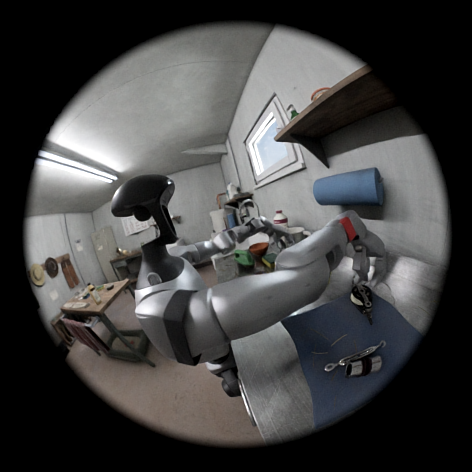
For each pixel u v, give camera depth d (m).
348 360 0.092
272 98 0.512
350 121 0.201
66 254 0.942
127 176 1.630
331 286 0.324
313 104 0.184
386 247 0.243
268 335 0.242
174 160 1.919
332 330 0.183
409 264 0.133
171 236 0.205
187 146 1.604
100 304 0.492
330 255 0.144
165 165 1.968
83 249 1.534
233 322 0.091
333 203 0.366
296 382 0.104
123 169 1.348
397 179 0.148
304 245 0.145
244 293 0.105
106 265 2.033
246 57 0.282
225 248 0.433
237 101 0.856
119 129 0.598
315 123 0.271
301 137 0.371
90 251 1.780
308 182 0.593
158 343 0.081
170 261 0.219
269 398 0.086
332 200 0.355
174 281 0.176
